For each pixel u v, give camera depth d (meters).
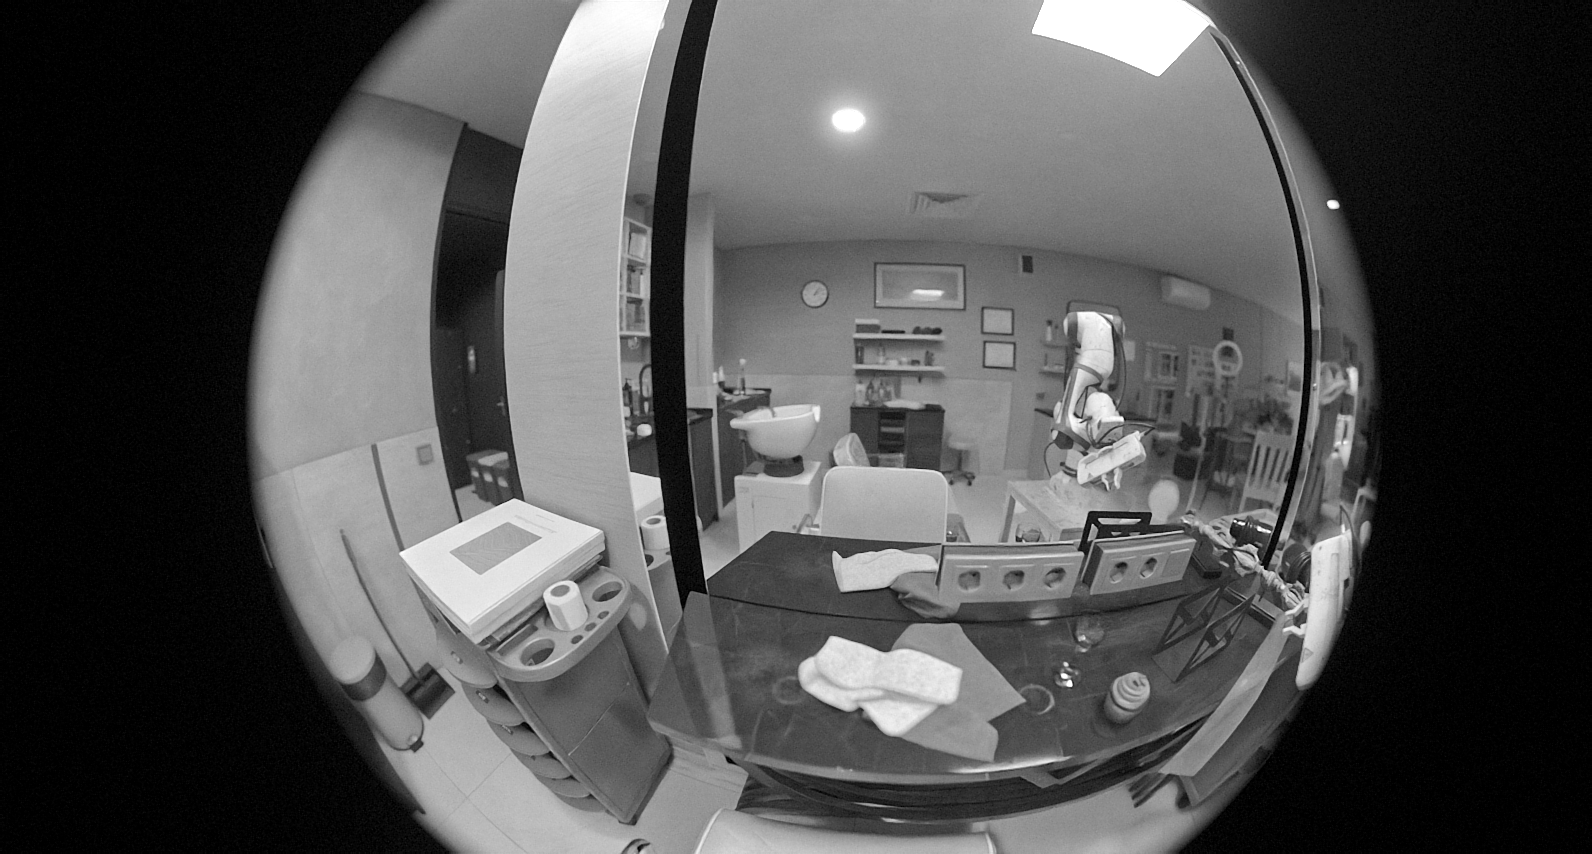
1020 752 0.245
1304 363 0.251
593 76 0.477
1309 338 0.234
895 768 0.259
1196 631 0.301
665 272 0.490
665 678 0.380
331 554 0.389
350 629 0.365
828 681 0.394
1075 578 0.425
